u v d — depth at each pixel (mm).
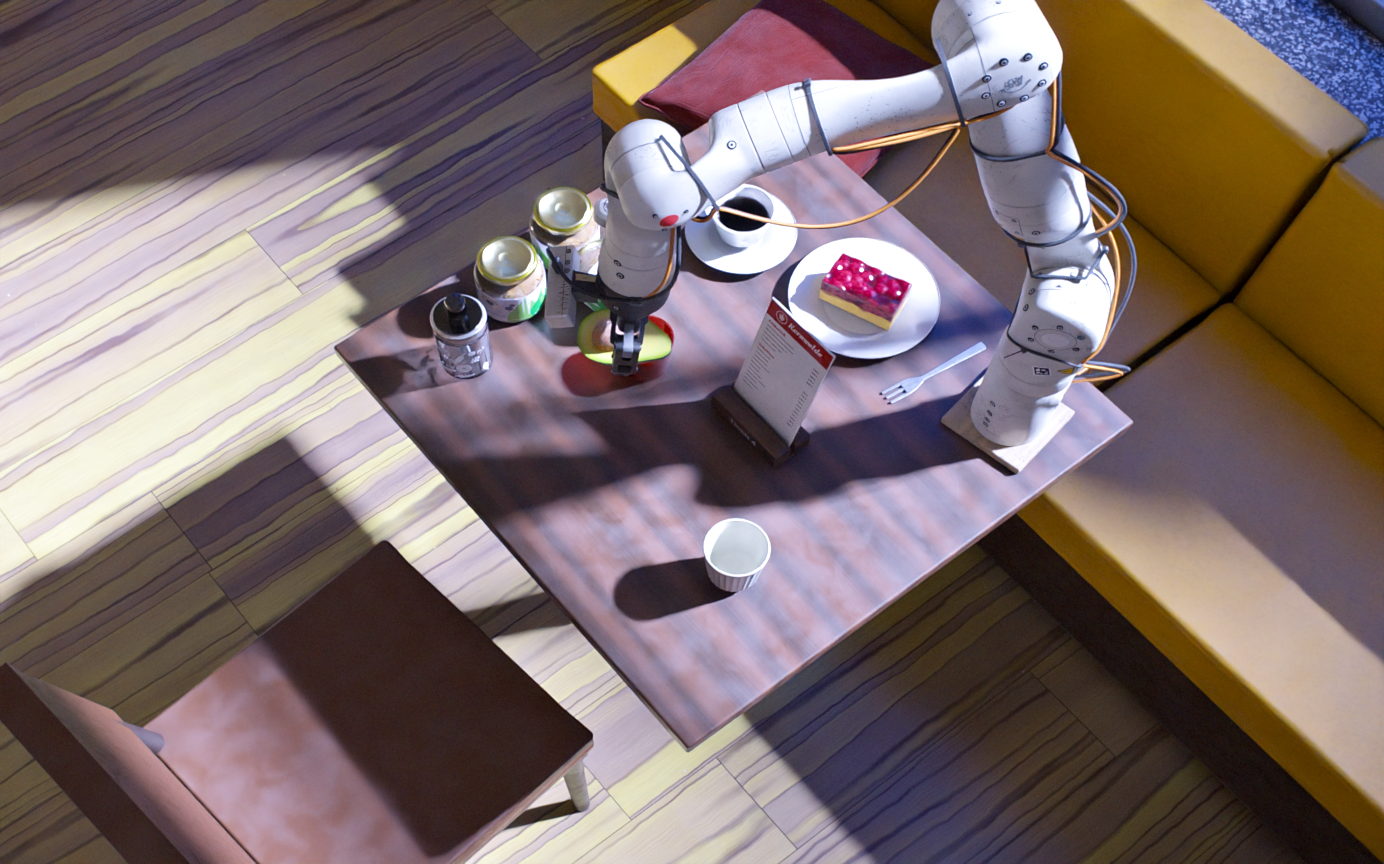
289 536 2702
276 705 2099
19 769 2517
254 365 2855
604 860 2456
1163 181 2368
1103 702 2575
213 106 3122
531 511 1922
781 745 2540
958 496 1934
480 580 2667
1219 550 2206
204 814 1894
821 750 2537
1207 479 2256
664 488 1937
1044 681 2591
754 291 2067
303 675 2118
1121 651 2412
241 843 2017
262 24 3218
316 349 2871
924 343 2032
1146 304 2389
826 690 2582
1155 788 2511
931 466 1952
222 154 3068
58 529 2706
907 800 2501
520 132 3096
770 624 1857
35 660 2600
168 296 2921
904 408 1989
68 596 2651
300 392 2830
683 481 1941
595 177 3048
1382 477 2259
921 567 1891
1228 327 2371
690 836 2474
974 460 1956
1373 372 2254
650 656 1839
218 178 3042
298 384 2838
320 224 2995
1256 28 2242
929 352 2026
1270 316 2352
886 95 1358
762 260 2072
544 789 2097
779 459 1931
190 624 2629
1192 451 2276
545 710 2098
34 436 2788
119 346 2872
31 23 3216
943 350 2028
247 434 2792
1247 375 2334
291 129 3097
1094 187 2489
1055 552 2382
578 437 1968
